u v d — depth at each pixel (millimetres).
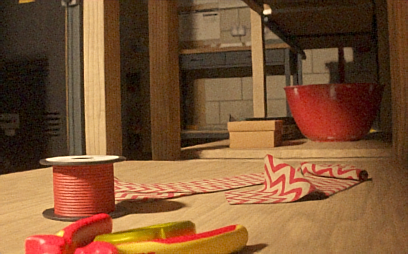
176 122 1181
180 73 5185
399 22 800
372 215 375
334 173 578
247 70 4969
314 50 4762
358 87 1294
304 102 1350
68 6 2710
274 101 4892
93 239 313
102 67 970
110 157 424
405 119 800
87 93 981
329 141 1370
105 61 974
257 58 2142
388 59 1973
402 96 801
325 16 2434
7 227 365
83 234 296
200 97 5123
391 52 991
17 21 2927
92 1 975
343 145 1215
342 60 4203
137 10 5323
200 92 5122
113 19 1007
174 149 1165
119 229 360
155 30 1148
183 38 5162
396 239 298
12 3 2938
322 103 1317
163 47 1143
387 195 462
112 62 1001
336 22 2597
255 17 2141
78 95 2697
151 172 740
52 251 240
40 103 2880
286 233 333
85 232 300
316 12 2336
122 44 3444
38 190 566
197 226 365
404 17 797
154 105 1152
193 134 4678
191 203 465
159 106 1148
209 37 5077
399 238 300
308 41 3292
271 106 4902
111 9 999
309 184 458
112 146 994
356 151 1082
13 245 311
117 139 1015
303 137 1702
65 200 399
